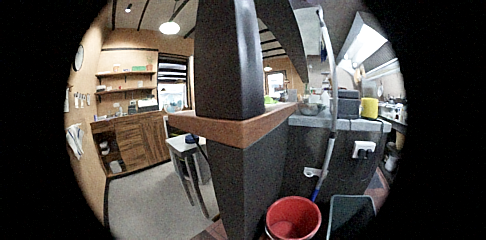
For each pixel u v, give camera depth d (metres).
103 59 0.777
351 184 0.288
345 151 0.320
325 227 0.199
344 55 1.719
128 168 1.018
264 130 0.265
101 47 0.639
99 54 0.648
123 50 1.083
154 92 1.794
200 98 0.252
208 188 1.118
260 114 0.246
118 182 0.789
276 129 0.350
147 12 0.895
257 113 0.229
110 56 0.889
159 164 1.514
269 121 0.289
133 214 0.468
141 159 1.222
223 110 0.211
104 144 0.762
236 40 0.168
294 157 0.507
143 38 1.348
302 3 0.364
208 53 0.216
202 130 0.266
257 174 0.257
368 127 0.246
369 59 1.069
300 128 0.475
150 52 1.566
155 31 1.506
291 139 0.510
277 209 0.419
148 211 0.597
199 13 0.221
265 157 0.289
